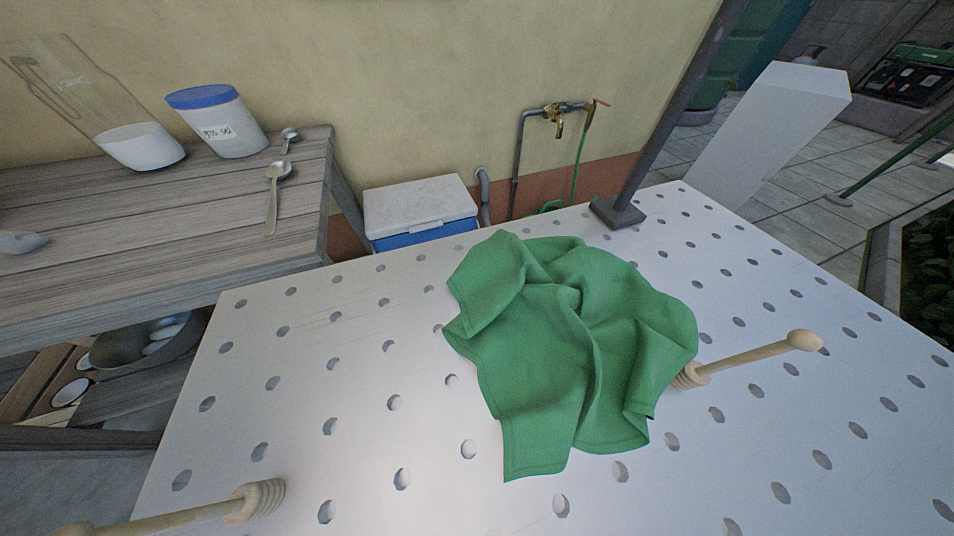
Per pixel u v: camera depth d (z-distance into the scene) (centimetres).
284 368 21.1
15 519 67.2
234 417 18.6
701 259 29.5
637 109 111.5
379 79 70.0
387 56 66.8
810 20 305.8
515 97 87.7
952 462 16.4
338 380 20.5
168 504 15.4
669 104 23.7
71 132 56.2
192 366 21.1
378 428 18.3
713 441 17.6
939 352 21.6
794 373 21.1
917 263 126.6
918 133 256.4
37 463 75.8
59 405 81.4
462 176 104.9
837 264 132.5
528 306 23.5
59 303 31.8
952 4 223.4
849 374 20.5
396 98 74.9
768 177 119.2
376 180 92.4
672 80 106.4
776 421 18.4
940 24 231.4
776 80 108.8
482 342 20.9
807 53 315.6
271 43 57.4
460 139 92.1
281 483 15.9
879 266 125.8
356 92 70.3
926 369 20.6
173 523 10.4
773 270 28.3
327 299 25.8
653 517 15.0
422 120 82.3
